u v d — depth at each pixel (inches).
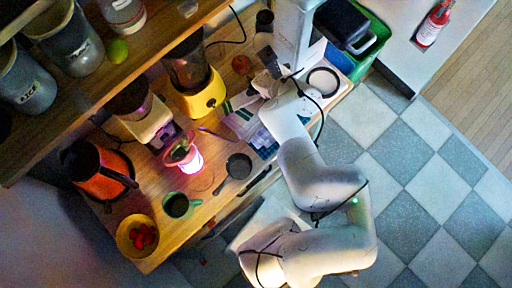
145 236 43.50
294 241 25.88
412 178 83.33
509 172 83.58
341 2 36.00
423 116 87.67
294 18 38.06
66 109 30.30
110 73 31.24
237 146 48.23
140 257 42.89
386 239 79.44
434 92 89.51
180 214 45.45
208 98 46.31
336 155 84.92
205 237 69.11
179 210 45.59
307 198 26.45
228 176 44.86
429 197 82.04
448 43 66.16
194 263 78.06
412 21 69.78
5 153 29.17
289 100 34.80
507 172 83.58
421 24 68.40
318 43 44.77
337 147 85.46
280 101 34.87
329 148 85.39
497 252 78.15
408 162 84.41
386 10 73.45
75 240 41.09
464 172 83.66
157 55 31.96
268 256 32.31
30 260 28.69
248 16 53.89
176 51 35.79
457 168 83.95
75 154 38.21
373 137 86.15
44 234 34.91
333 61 77.62
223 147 48.19
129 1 28.55
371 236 26.23
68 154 38.95
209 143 48.34
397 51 79.99
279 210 49.50
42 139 29.53
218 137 48.39
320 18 35.63
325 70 50.00
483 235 79.35
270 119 34.54
